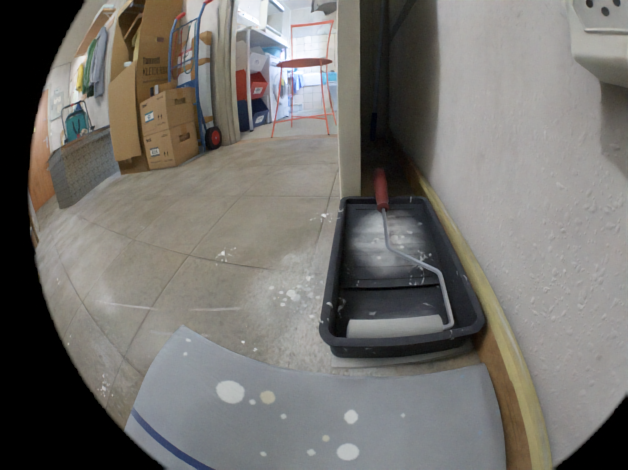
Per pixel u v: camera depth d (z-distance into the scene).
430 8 0.317
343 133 0.374
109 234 0.294
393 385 0.141
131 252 0.268
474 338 0.185
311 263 0.322
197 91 0.880
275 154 0.898
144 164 0.804
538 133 0.126
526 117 0.139
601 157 0.064
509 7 0.114
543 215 0.124
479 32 0.182
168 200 0.502
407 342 0.154
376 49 0.968
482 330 0.174
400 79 0.721
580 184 0.085
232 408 0.078
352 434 0.092
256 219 0.432
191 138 0.931
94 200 0.470
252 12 1.909
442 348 0.173
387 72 1.021
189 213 0.440
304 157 0.838
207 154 1.006
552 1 0.061
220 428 0.056
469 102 0.245
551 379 0.064
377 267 0.289
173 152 0.793
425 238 0.329
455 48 0.256
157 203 0.481
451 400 0.114
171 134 0.760
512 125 0.162
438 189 0.389
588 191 0.077
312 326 0.221
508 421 0.072
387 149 0.936
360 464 0.064
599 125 0.062
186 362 0.094
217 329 0.192
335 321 0.217
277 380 0.125
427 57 0.393
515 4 0.104
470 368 0.144
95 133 0.601
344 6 0.276
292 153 0.900
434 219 0.332
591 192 0.075
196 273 0.271
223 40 0.885
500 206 0.190
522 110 0.143
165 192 0.557
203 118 0.984
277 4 2.259
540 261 0.122
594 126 0.067
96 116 0.912
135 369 0.079
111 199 0.491
